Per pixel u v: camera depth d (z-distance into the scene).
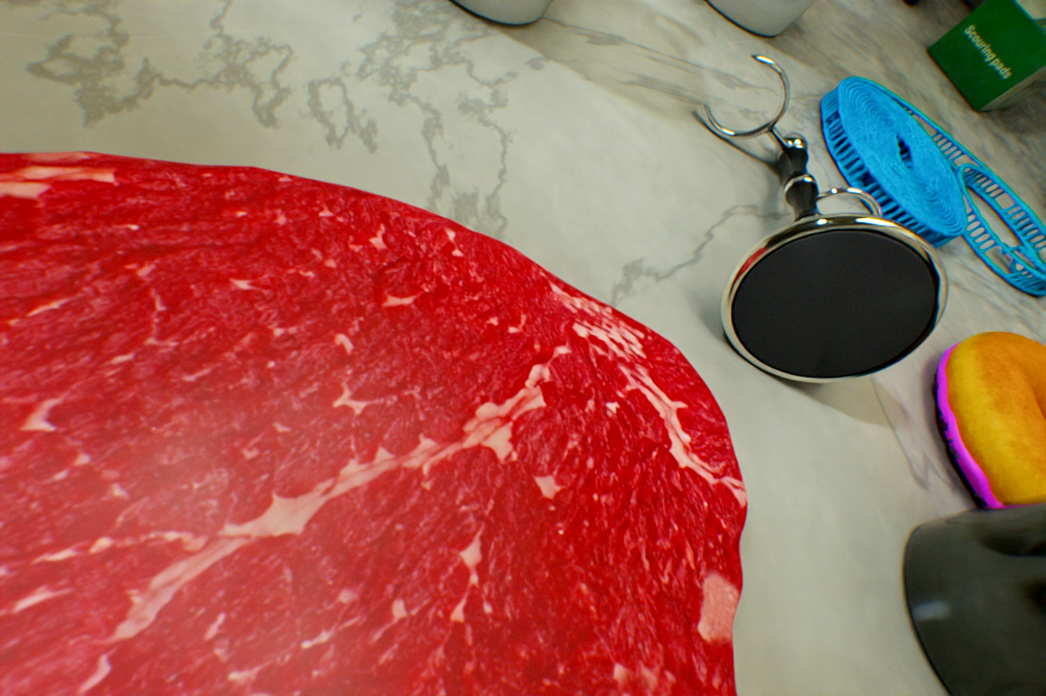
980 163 0.449
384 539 0.124
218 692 0.100
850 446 0.242
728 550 0.167
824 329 0.217
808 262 0.203
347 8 0.217
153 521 0.107
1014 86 0.544
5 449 0.102
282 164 0.174
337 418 0.130
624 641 0.139
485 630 0.124
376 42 0.216
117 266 0.124
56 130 0.148
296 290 0.140
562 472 0.150
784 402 0.235
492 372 0.153
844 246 0.197
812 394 0.246
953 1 0.745
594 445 0.158
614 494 0.155
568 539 0.143
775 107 0.354
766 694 0.172
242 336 0.128
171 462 0.112
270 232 0.144
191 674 0.100
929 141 0.414
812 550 0.206
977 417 0.257
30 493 0.101
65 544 0.100
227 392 0.122
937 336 0.322
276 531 0.116
